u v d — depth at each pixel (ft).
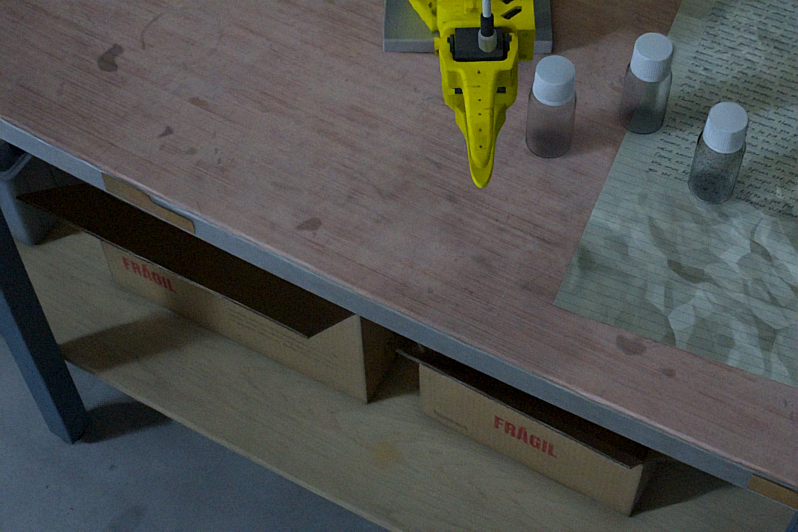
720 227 3.600
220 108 3.720
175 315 5.818
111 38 3.855
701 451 3.175
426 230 3.513
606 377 3.269
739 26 4.109
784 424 3.221
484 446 5.546
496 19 2.765
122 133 3.629
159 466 5.934
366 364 5.395
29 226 5.864
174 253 4.961
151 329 5.758
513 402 4.970
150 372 5.617
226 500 5.861
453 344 3.334
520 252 3.494
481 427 5.437
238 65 3.831
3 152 6.055
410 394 5.677
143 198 3.534
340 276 3.394
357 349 5.294
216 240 3.519
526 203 3.601
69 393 5.716
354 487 5.365
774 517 5.436
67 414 5.760
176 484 5.885
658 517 5.397
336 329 5.252
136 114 3.678
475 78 2.668
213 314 5.653
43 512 5.714
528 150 3.722
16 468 5.838
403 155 3.671
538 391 3.311
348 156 3.651
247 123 3.694
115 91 3.725
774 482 3.132
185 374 5.630
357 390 5.558
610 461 5.117
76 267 5.927
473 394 5.269
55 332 5.693
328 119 3.730
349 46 3.919
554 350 3.307
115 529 5.705
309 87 3.801
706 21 4.111
